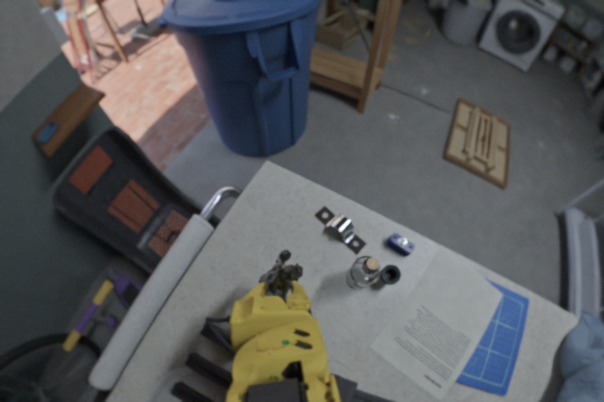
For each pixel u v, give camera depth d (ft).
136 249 3.655
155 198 3.888
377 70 5.400
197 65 3.247
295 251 1.380
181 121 5.553
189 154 5.120
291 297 0.711
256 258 1.362
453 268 1.321
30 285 2.609
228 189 1.695
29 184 2.275
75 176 2.666
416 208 4.566
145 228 3.847
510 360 1.057
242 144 4.691
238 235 1.419
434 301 1.245
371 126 5.430
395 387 1.061
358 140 5.251
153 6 9.093
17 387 2.416
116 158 3.112
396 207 4.576
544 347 1.070
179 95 5.975
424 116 5.614
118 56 7.177
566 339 1.030
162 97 5.975
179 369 1.086
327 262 1.353
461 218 4.469
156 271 1.429
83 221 2.640
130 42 7.575
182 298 1.258
